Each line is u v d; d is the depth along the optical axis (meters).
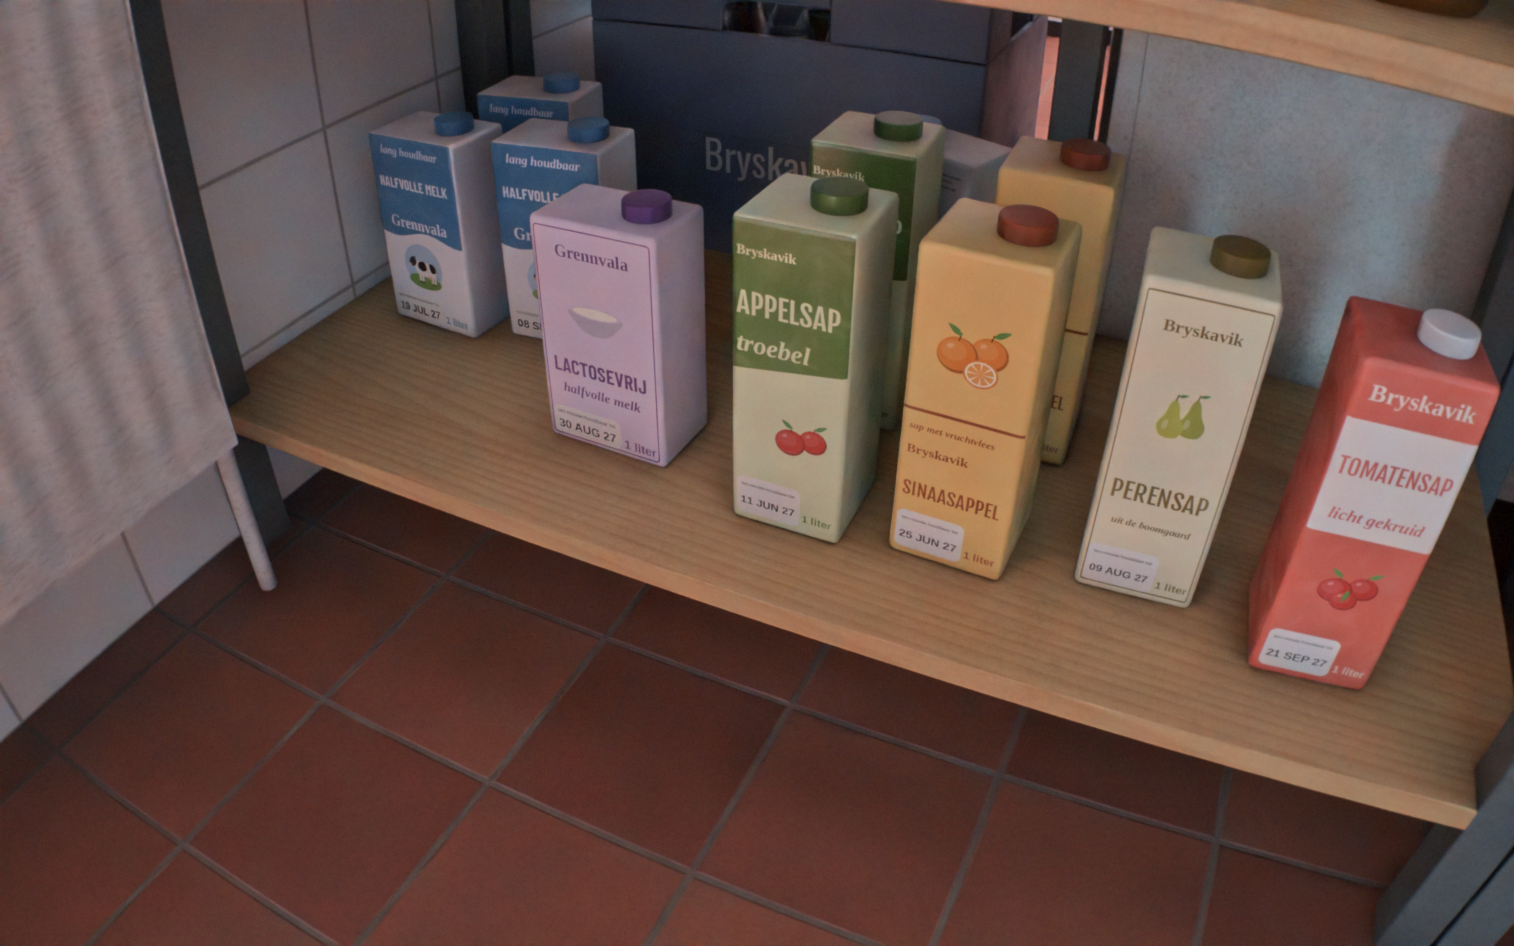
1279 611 0.530
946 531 0.619
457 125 0.779
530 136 0.776
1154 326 0.515
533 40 1.070
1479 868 0.479
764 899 0.600
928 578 0.626
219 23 0.707
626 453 0.723
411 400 0.786
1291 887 0.585
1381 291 0.744
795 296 0.567
